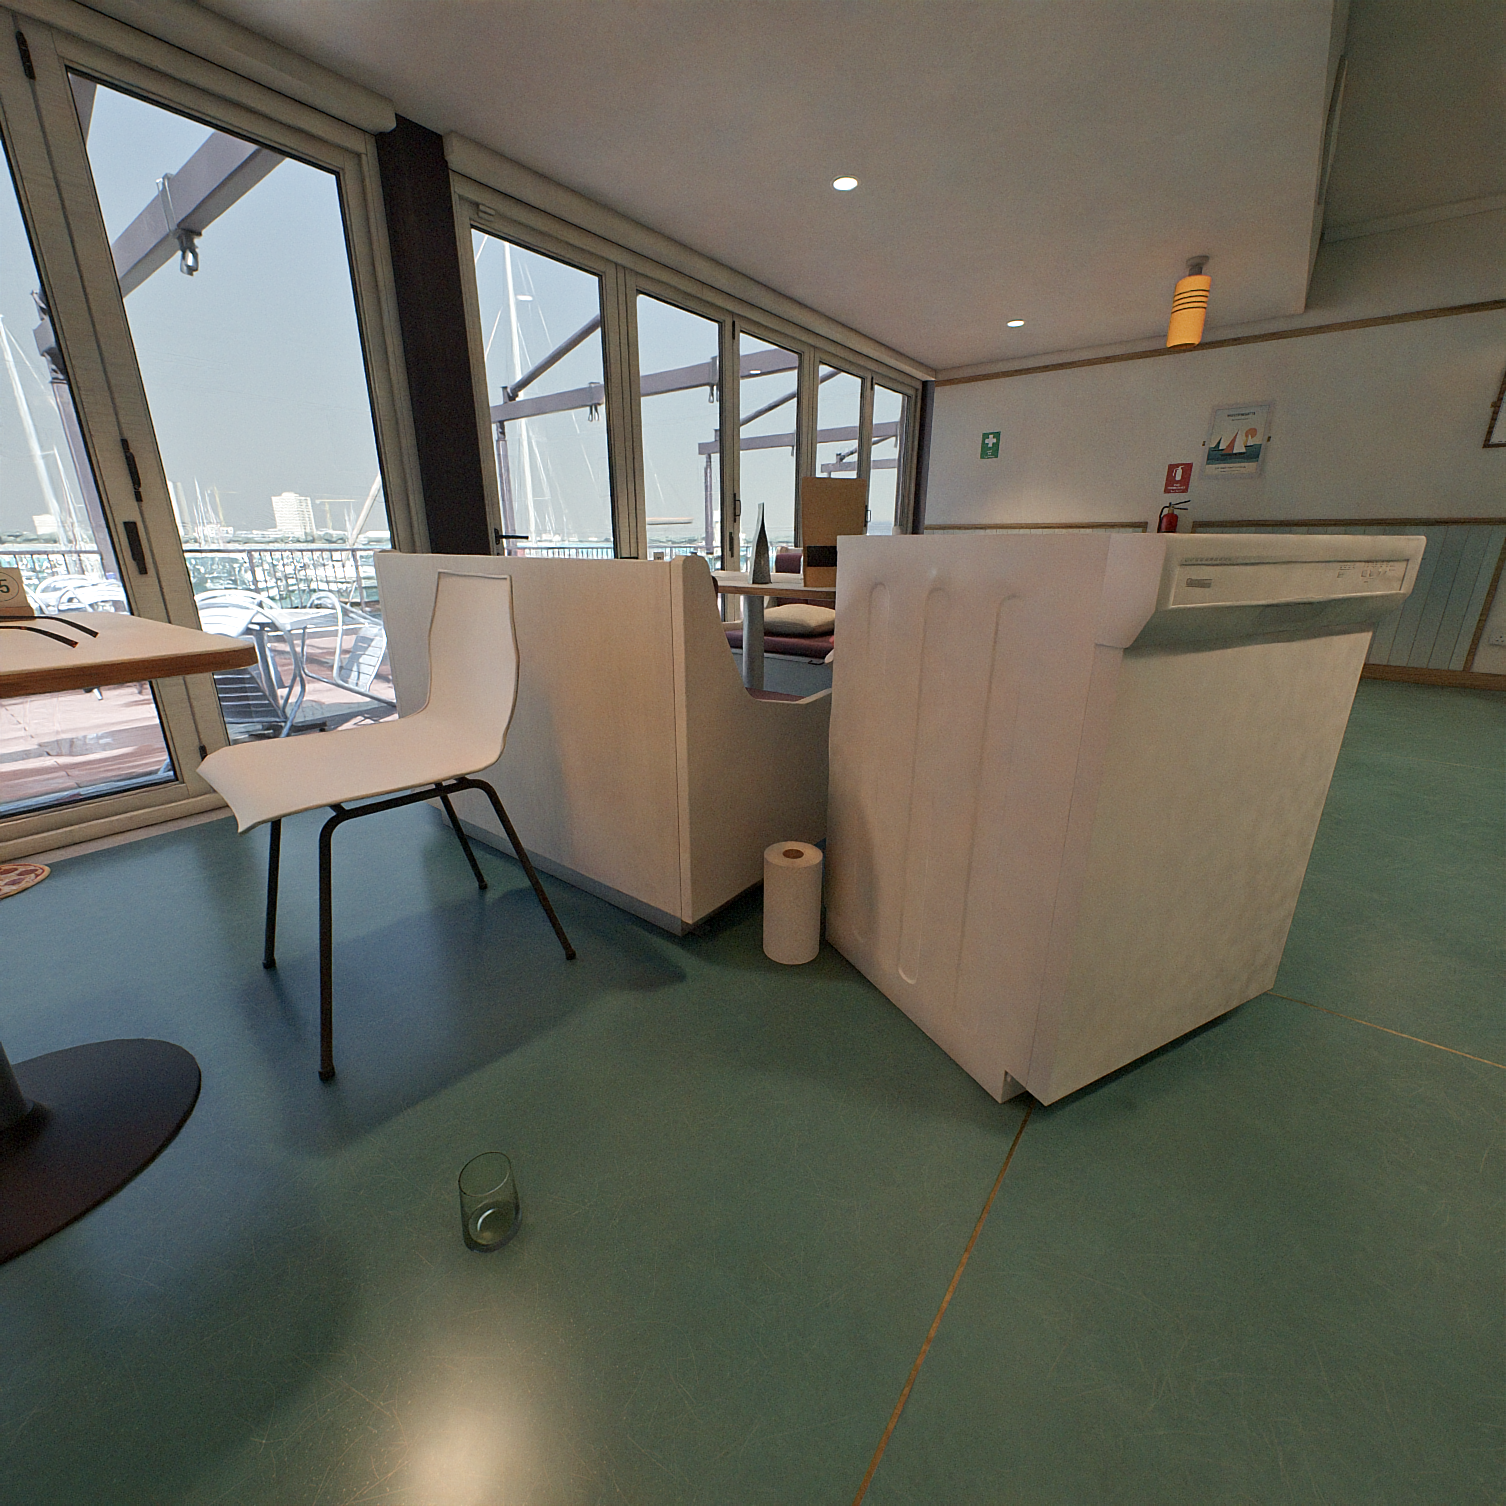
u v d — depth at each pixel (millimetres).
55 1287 801
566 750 1528
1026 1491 631
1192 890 1004
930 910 1157
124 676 732
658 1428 675
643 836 1430
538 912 1611
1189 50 1939
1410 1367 727
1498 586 3945
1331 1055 1168
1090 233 3093
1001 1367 726
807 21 1834
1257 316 4227
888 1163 963
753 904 1649
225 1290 799
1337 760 2745
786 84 2087
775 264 3447
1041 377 5125
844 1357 734
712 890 1437
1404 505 4102
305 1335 754
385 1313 775
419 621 1802
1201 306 3372
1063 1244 853
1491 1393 705
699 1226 874
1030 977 972
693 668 1257
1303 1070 1135
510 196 2633
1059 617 848
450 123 2286
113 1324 764
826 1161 966
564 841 1622
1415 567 983
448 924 1560
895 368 5242
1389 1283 809
